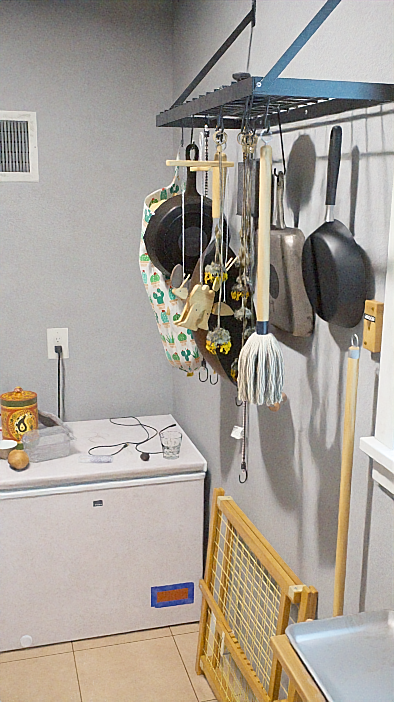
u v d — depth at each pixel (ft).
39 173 9.499
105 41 9.353
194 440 9.588
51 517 8.372
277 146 6.267
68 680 8.153
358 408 5.074
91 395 10.375
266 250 4.964
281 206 5.818
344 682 3.983
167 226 6.422
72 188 9.656
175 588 9.025
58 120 9.415
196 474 8.749
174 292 5.301
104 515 8.547
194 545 8.967
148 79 9.604
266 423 6.890
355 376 4.747
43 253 9.744
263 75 6.500
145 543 8.777
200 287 5.416
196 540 8.959
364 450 4.745
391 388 4.531
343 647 4.285
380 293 4.698
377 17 4.558
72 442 9.301
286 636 4.388
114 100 9.547
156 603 8.999
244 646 7.257
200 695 7.939
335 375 5.399
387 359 4.560
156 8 9.431
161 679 8.187
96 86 9.447
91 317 10.119
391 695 3.886
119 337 10.294
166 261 6.542
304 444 6.032
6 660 8.481
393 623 4.497
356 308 4.852
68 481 8.318
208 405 8.835
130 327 10.305
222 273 5.121
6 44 9.046
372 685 3.962
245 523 7.228
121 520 8.621
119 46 9.413
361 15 4.750
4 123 9.234
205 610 8.080
